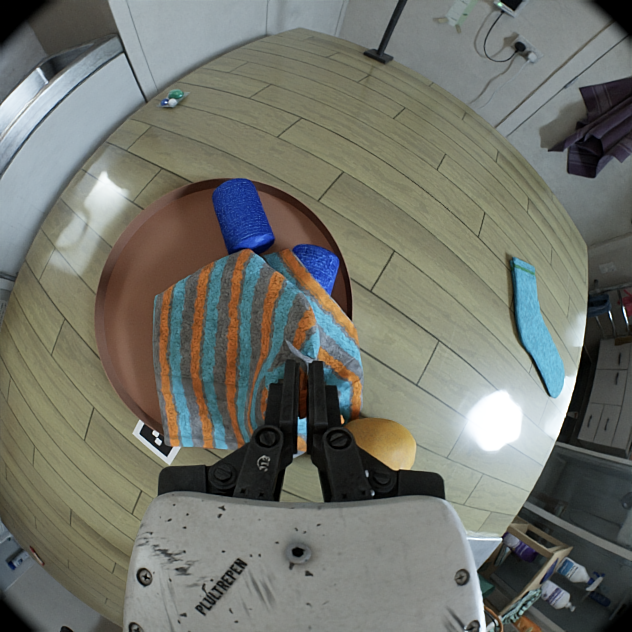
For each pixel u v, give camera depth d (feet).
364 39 1.865
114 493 0.633
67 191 0.688
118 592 0.469
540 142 1.849
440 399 0.901
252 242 0.698
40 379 0.606
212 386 0.656
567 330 1.132
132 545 0.598
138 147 0.777
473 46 1.211
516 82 1.315
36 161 0.521
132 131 0.773
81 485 0.592
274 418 0.313
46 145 0.523
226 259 0.669
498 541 0.868
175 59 0.876
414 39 1.554
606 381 2.880
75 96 0.467
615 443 1.926
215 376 0.649
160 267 0.766
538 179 1.259
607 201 1.542
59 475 0.561
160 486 0.200
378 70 1.075
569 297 1.170
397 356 0.884
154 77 0.884
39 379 0.604
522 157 1.251
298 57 0.983
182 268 0.781
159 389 0.659
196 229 0.800
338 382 0.743
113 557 0.545
